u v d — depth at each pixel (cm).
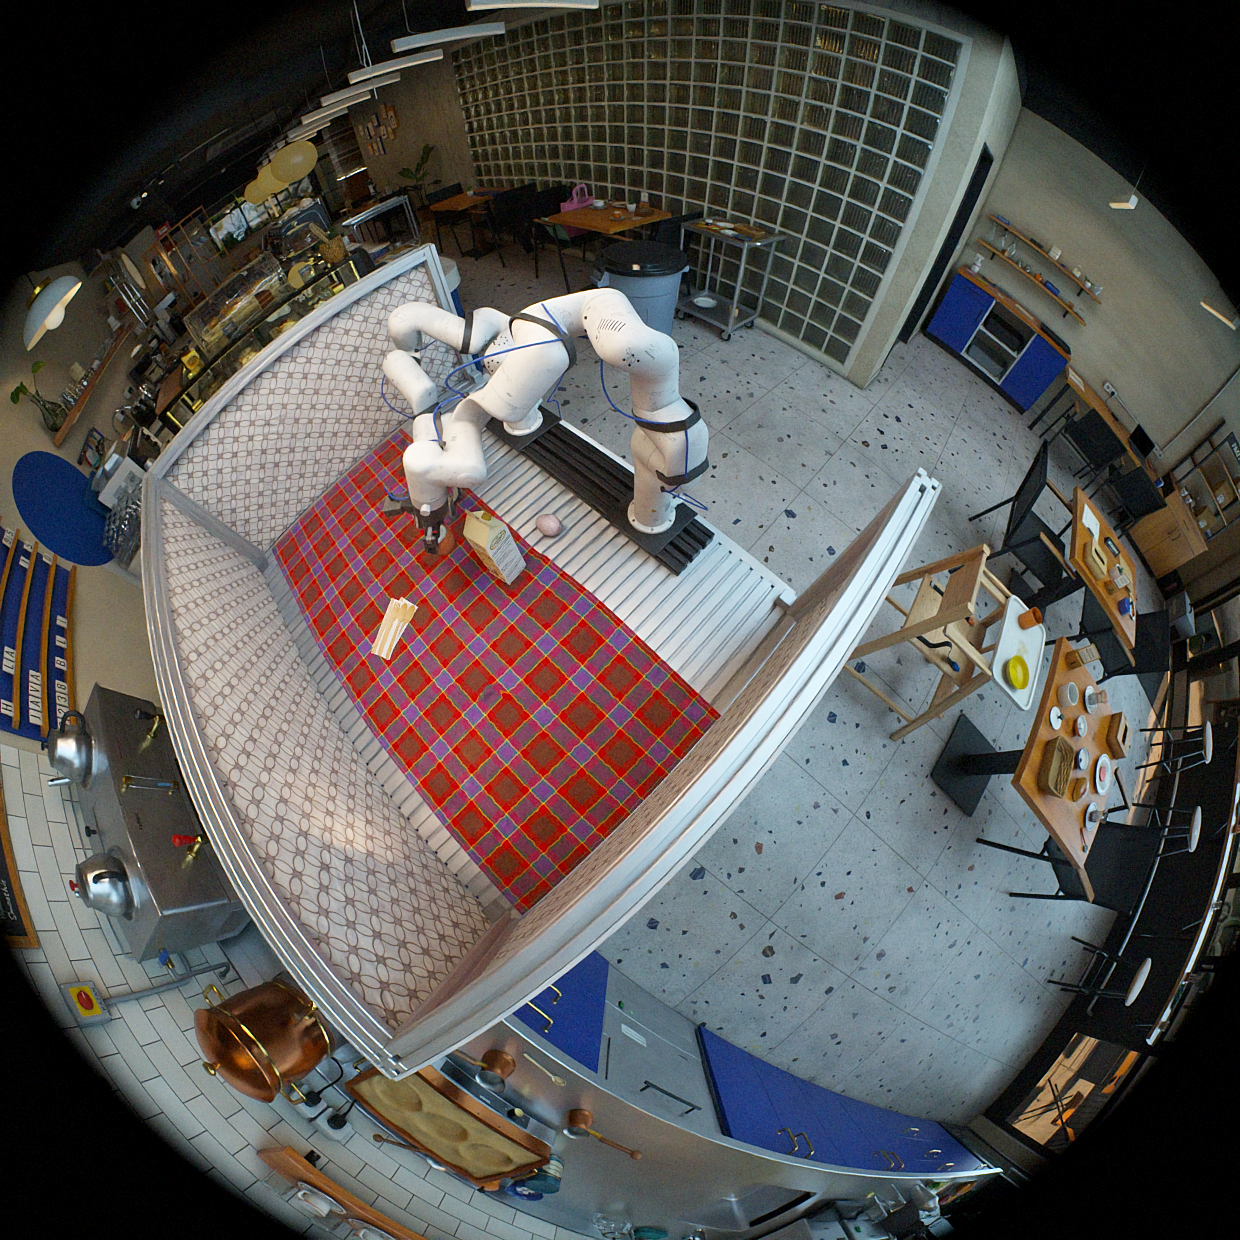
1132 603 93.8
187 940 36.3
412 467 61.3
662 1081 68.0
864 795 153.7
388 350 102.1
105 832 30.7
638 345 48.4
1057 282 137.1
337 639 100.1
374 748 90.2
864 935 130.2
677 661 97.2
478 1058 53.4
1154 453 141.7
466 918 68.1
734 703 89.9
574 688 95.3
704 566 105.5
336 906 43.1
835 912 135.9
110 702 45.1
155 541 50.9
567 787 87.6
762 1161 35.9
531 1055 54.7
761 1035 115.1
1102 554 104.8
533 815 85.4
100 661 66.2
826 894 139.4
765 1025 117.2
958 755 154.4
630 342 48.0
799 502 204.4
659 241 205.6
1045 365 189.9
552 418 118.7
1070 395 203.7
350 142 309.9
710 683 96.5
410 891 62.0
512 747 90.7
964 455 222.3
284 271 212.5
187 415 137.0
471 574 105.6
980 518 203.4
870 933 130.2
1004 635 100.1
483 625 100.9
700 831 33.8
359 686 95.3
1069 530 203.3
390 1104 37.0
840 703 168.4
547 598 103.1
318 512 115.7
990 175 93.8
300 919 34.9
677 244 219.3
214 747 43.7
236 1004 30.0
